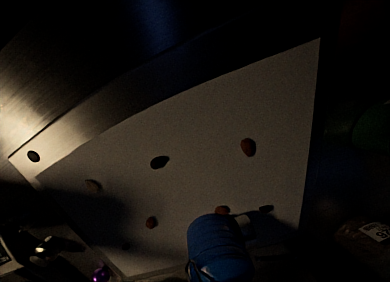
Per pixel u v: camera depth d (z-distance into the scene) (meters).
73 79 0.132
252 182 0.191
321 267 0.293
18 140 0.164
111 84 0.124
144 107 0.138
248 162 0.174
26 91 0.134
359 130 0.153
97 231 0.239
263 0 0.100
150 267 0.299
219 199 0.207
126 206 0.211
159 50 0.122
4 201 0.219
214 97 0.133
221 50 0.110
